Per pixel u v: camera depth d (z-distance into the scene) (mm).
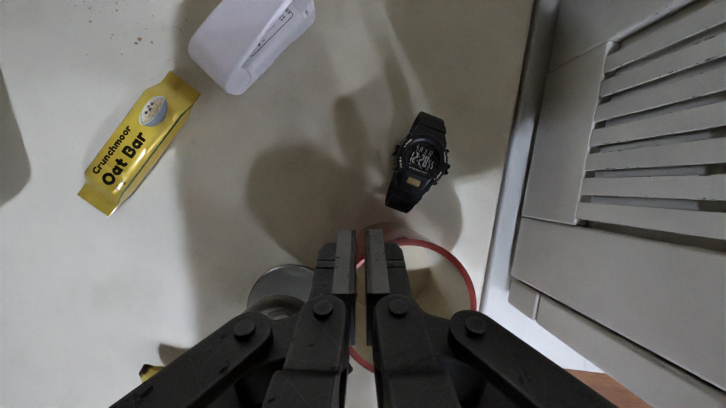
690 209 178
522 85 334
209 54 216
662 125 190
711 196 159
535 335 348
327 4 255
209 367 64
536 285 282
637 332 185
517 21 267
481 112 269
